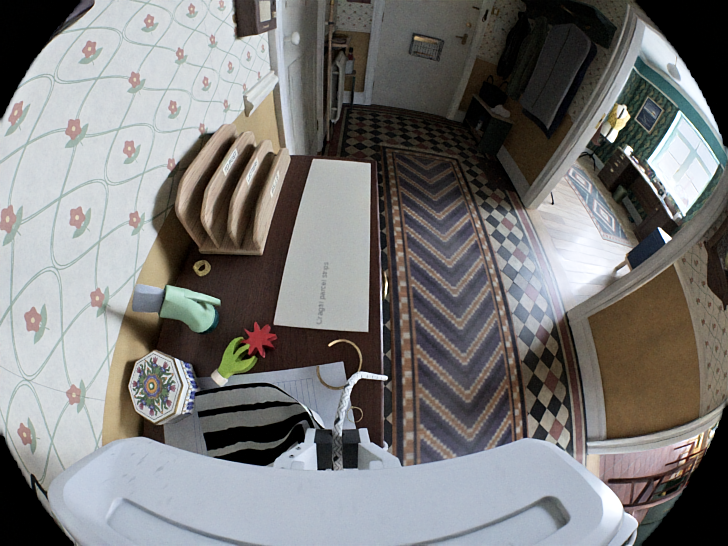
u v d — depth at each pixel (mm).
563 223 1805
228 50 309
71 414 99
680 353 412
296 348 283
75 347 126
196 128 305
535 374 1093
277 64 528
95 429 126
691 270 392
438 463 76
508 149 1990
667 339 521
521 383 1060
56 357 98
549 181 1499
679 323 454
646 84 1167
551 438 906
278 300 309
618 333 874
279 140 776
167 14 127
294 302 311
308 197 407
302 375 268
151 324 260
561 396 1029
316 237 365
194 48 219
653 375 565
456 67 1911
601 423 825
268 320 296
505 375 1078
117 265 194
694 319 347
